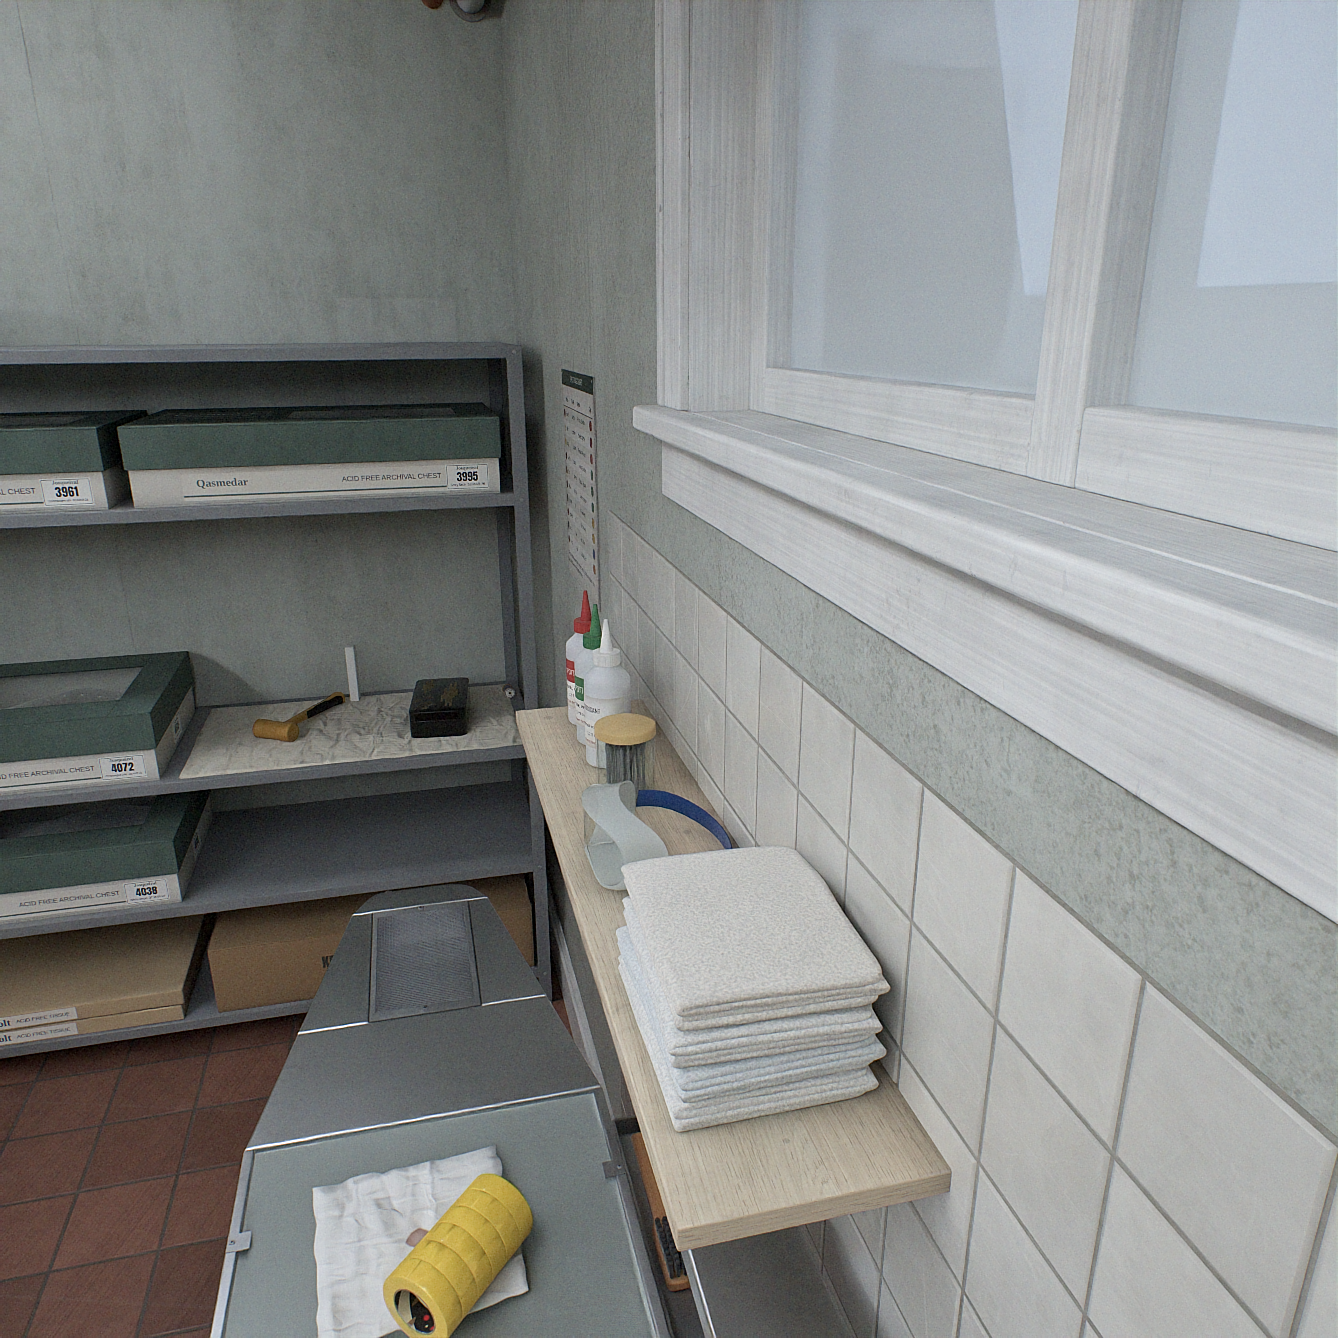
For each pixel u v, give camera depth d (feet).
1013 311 2.383
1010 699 1.846
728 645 3.610
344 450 7.654
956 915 2.161
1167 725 1.459
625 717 4.051
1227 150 1.742
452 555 9.895
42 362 6.953
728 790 3.761
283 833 9.613
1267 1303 1.400
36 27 7.847
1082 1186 1.799
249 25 8.170
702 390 3.881
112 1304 6.655
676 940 2.490
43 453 7.177
